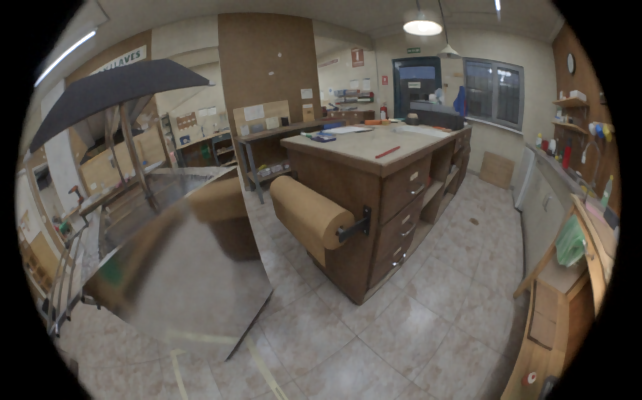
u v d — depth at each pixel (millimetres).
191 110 3086
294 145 739
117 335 391
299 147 709
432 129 930
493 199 1592
